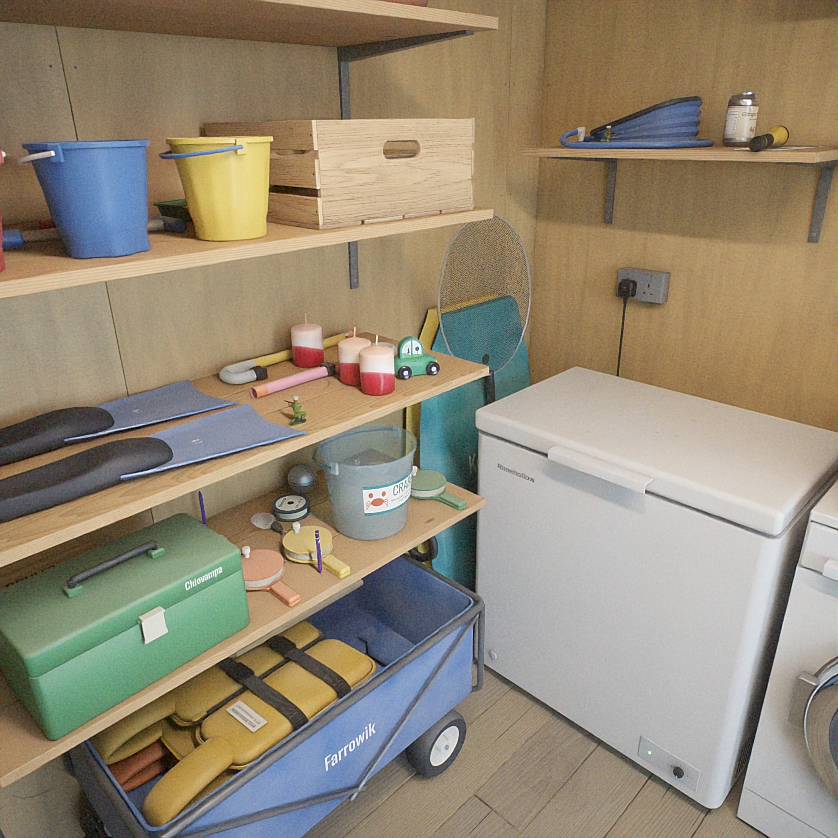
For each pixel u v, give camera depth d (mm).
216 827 1156
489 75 1874
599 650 1688
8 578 1248
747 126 1568
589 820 1618
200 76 1317
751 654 1411
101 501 1004
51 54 1134
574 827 1603
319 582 1371
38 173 892
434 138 1258
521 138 2041
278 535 1531
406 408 1999
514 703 1948
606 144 1597
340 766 1383
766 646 1477
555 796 1678
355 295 1744
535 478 1670
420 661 1489
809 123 1596
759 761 1512
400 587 1799
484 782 1719
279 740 1337
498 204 2047
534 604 1804
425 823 1618
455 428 1986
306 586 1360
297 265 1594
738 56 1658
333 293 1692
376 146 1174
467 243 1843
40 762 1005
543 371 2357
